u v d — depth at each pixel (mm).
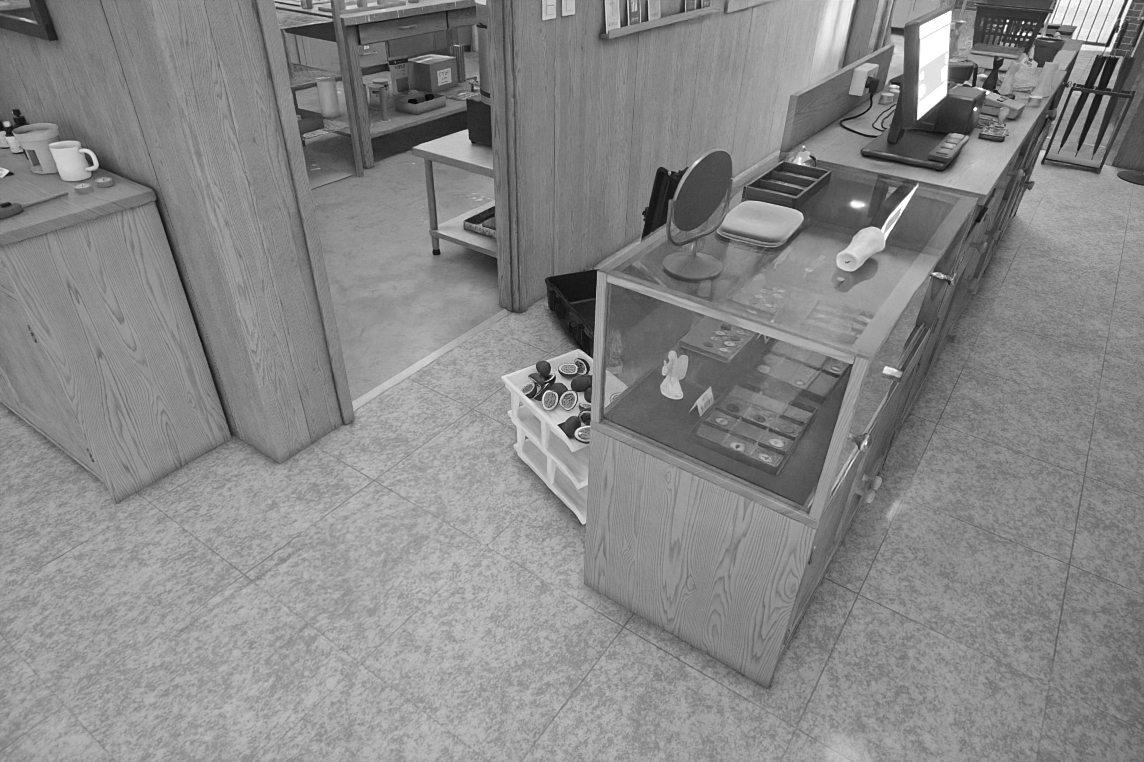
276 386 2141
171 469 2210
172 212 1895
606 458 1619
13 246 1665
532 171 2808
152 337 2015
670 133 3640
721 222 1386
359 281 3273
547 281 3011
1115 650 1780
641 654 1738
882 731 1595
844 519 1810
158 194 1893
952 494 2223
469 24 4776
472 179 4397
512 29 2440
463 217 3578
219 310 2004
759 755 1544
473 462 2288
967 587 1929
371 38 4190
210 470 2228
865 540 2058
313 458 2285
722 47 3786
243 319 1969
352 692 1639
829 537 1729
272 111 1830
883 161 1950
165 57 1579
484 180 4388
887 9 5321
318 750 1529
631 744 1557
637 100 3268
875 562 1992
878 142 2017
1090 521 2143
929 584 1934
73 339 1844
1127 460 2377
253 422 2230
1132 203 4344
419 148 3211
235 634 1755
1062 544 2065
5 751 1511
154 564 1924
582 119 2964
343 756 1520
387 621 1796
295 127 1883
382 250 3545
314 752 1526
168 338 2055
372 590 1872
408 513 2100
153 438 2124
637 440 1537
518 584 1900
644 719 1604
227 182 1795
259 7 1699
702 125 3912
